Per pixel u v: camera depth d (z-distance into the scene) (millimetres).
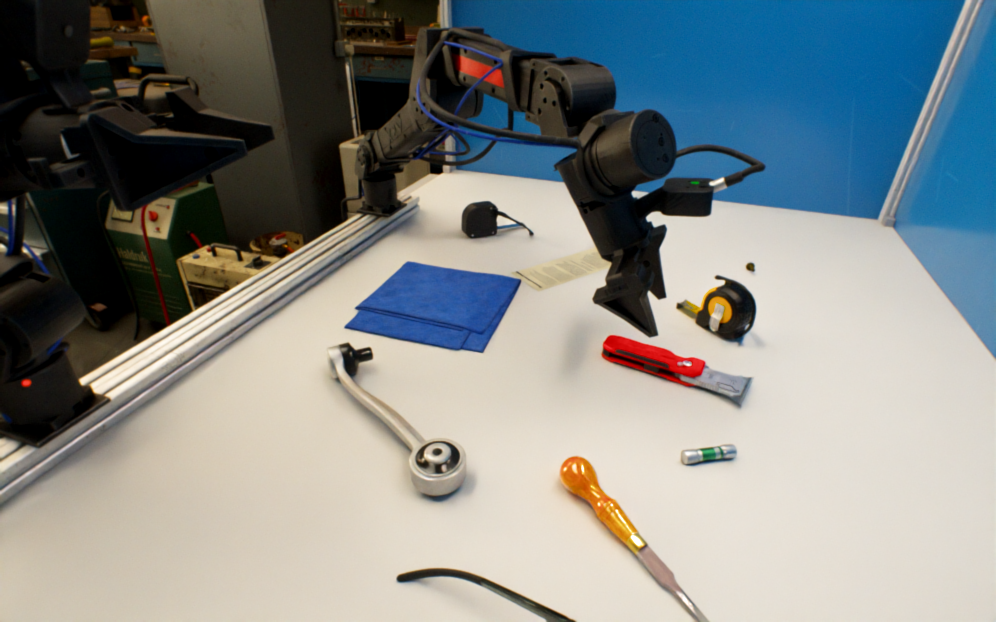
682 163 1170
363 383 607
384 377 617
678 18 1044
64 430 489
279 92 2153
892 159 1037
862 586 406
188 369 616
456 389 601
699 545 434
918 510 468
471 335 693
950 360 666
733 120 1097
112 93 1953
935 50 938
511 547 429
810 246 970
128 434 531
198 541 429
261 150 2320
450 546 429
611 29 1092
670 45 1070
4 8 312
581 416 565
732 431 550
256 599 389
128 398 556
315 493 472
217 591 394
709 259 914
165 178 354
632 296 538
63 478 482
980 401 598
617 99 1152
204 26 2116
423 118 703
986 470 509
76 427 505
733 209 1136
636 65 1108
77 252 1933
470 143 1314
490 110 1257
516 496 473
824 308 774
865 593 401
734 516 459
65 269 1903
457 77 640
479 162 1330
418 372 627
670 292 809
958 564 423
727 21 1019
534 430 546
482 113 1267
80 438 510
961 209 819
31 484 476
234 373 619
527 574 410
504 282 813
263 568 410
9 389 456
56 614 377
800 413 575
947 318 755
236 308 693
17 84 353
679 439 538
